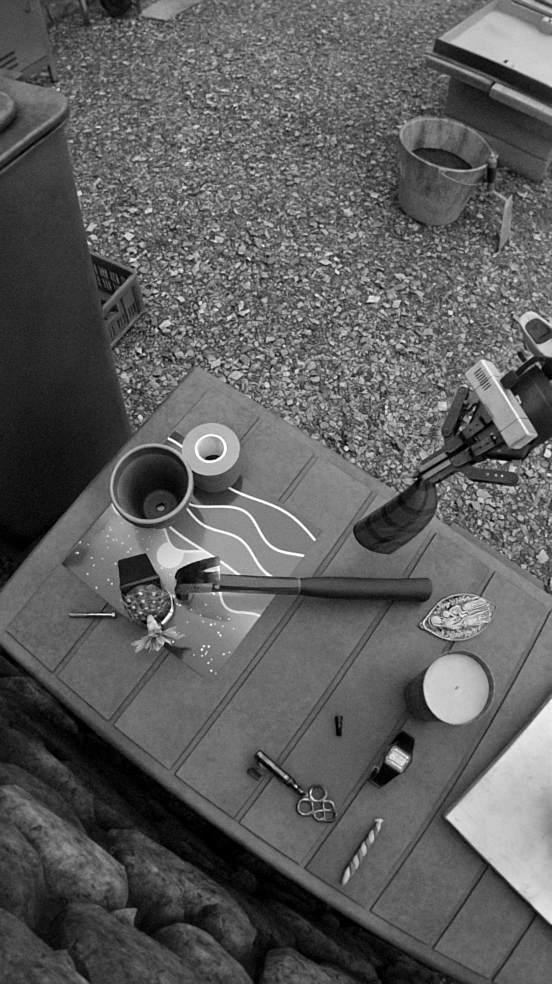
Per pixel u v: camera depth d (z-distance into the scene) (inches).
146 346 65.36
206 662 31.09
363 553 33.47
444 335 65.93
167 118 83.21
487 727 29.65
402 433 61.00
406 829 27.56
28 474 42.80
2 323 31.21
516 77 59.38
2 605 32.37
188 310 67.32
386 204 74.73
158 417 37.07
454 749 29.14
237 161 78.45
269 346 65.25
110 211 74.37
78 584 32.78
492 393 21.71
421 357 64.78
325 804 28.18
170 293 68.36
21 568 33.28
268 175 77.05
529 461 59.63
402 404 62.32
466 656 26.20
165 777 28.84
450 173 63.55
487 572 32.96
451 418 25.29
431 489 28.16
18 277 30.18
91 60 92.49
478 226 73.44
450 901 25.94
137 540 33.77
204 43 93.75
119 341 65.65
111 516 34.34
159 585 31.17
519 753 28.26
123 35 96.52
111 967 14.75
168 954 18.18
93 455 50.74
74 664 31.01
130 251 71.13
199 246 71.47
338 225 72.98
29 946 12.73
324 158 78.86
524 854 26.13
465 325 66.63
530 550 55.99
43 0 94.76
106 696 30.36
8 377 34.46
